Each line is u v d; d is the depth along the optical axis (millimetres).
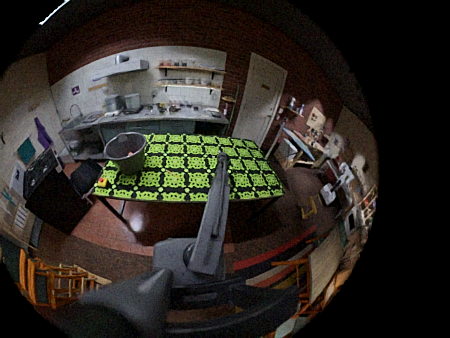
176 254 446
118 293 62
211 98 1769
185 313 590
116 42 913
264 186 865
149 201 793
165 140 1259
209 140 1295
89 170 1581
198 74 1466
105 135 1617
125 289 79
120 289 75
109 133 1606
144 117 1445
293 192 1686
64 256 781
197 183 881
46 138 1381
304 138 1734
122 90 1603
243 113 1923
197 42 1046
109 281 764
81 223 1219
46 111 1193
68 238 999
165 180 891
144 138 849
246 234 1263
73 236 1048
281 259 891
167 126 1570
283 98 1493
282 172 2083
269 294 122
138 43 1013
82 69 1096
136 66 1036
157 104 1752
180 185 864
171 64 1344
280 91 1395
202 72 1436
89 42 728
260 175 953
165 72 1392
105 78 1372
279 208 1481
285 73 1073
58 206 862
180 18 706
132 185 844
